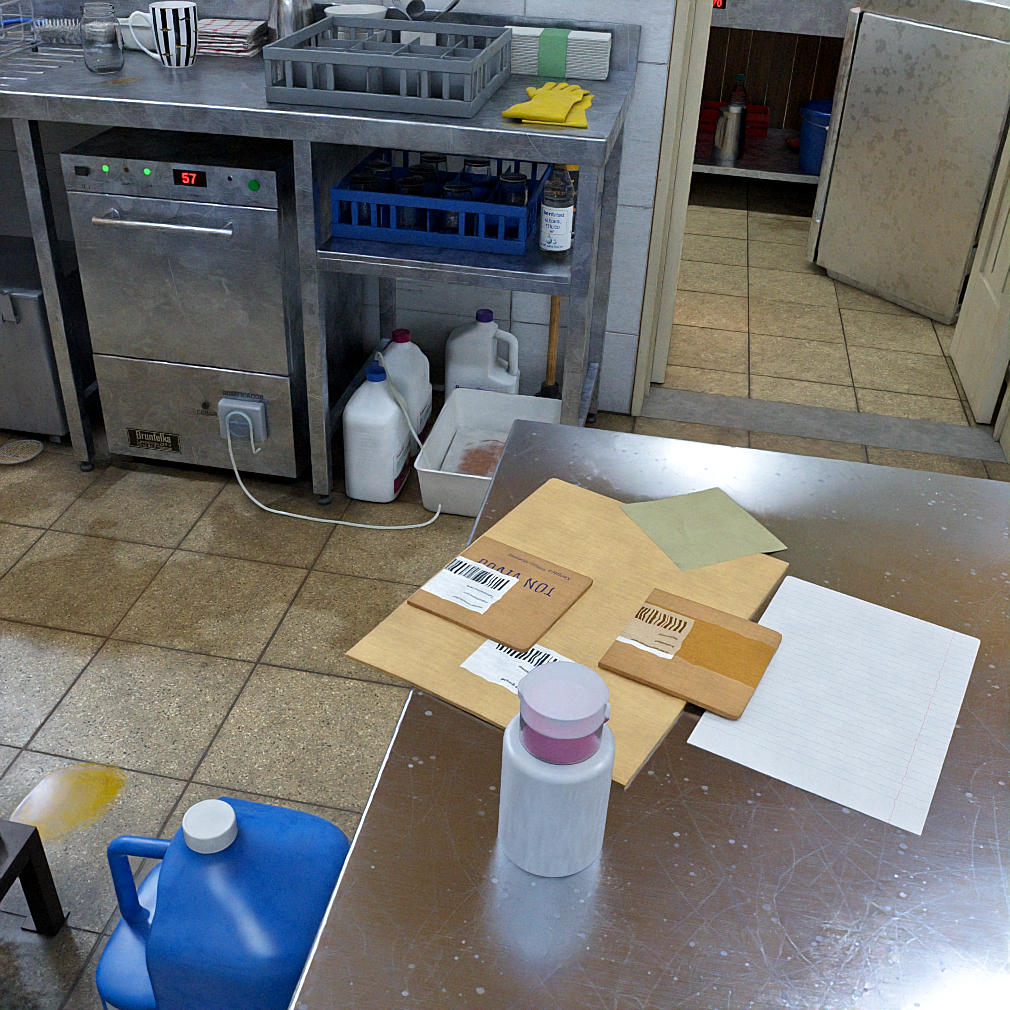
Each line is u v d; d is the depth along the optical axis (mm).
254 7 2492
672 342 3299
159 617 2108
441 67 1946
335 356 2624
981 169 3223
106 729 1850
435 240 2170
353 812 1725
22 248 2656
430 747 675
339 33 2351
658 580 826
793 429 2864
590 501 916
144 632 2068
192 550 2299
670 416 2895
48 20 2594
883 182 3510
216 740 1841
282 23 2373
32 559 2247
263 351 2303
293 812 1330
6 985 1437
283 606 2154
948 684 742
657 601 797
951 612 812
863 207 3601
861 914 582
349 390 2564
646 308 2723
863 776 668
